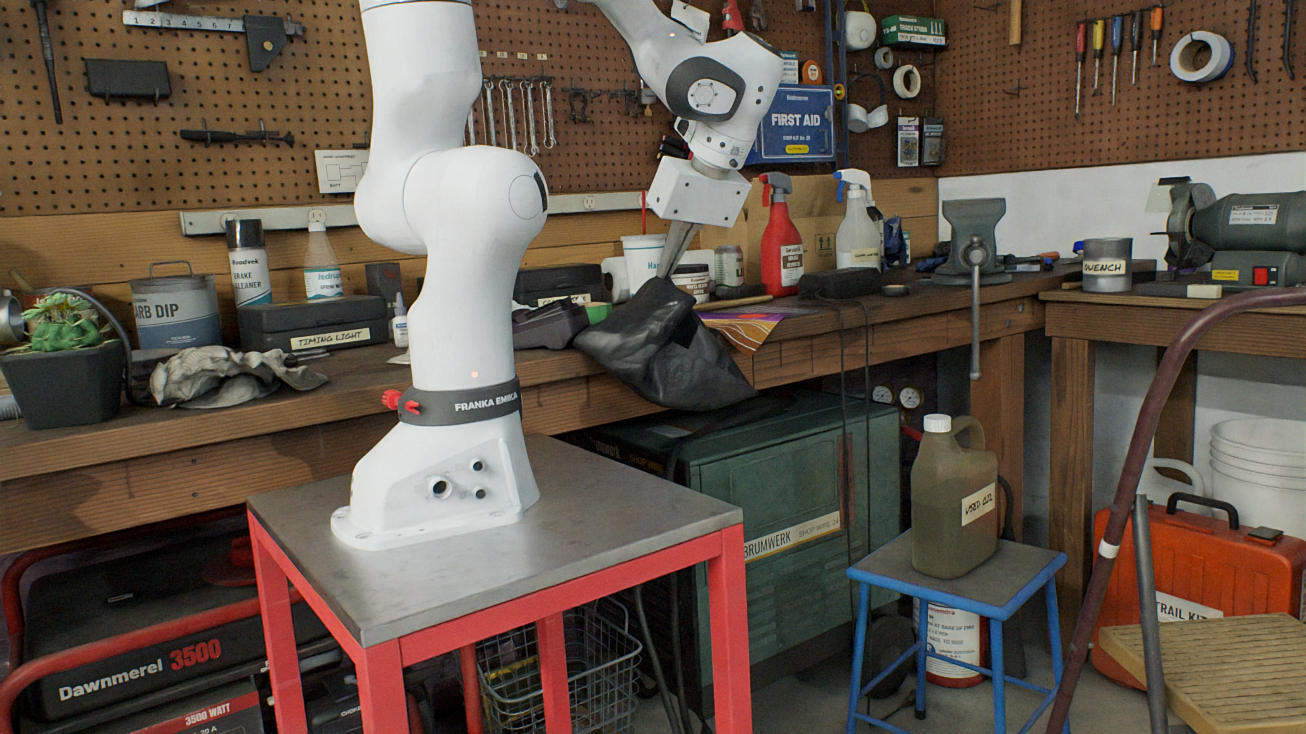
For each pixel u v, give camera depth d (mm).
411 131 900
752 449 1775
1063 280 2127
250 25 1667
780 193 1968
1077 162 2508
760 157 2339
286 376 1137
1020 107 2627
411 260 1918
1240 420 2113
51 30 1512
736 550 917
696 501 945
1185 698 1132
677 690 1693
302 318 1490
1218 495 2012
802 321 1632
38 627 1205
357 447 1198
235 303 1658
